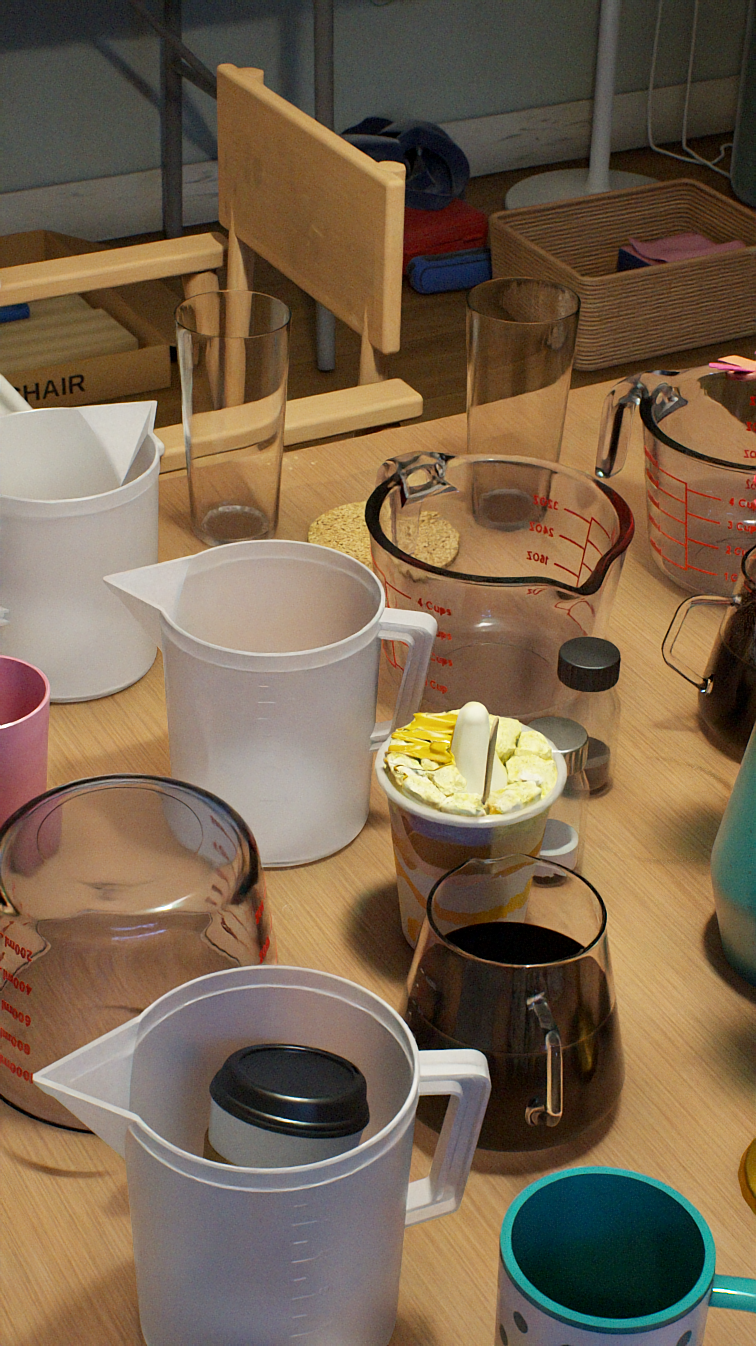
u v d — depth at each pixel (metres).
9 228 3.828
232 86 1.887
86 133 3.821
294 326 3.648
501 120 4.197
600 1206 0.918
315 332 3.631
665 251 3.660
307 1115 0.910
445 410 3.408
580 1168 0.909
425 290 3.755
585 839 1.264
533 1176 1.046
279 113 1.821
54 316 3.584
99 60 3.769
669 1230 0.908
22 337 3.473
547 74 4.208
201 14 3.817
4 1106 1.076
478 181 4.211
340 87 4.012
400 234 1.714
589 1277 0.939
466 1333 0.969
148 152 3.893
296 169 1.818
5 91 3.717
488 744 1.113
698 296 3.557
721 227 3.758
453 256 3.768
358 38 3.982
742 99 3.762
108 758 1.317
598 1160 1.056
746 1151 1.056
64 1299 0.979
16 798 1.194
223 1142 0.923
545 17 4.146
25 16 3.672
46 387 3.347
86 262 1.955
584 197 3.718
